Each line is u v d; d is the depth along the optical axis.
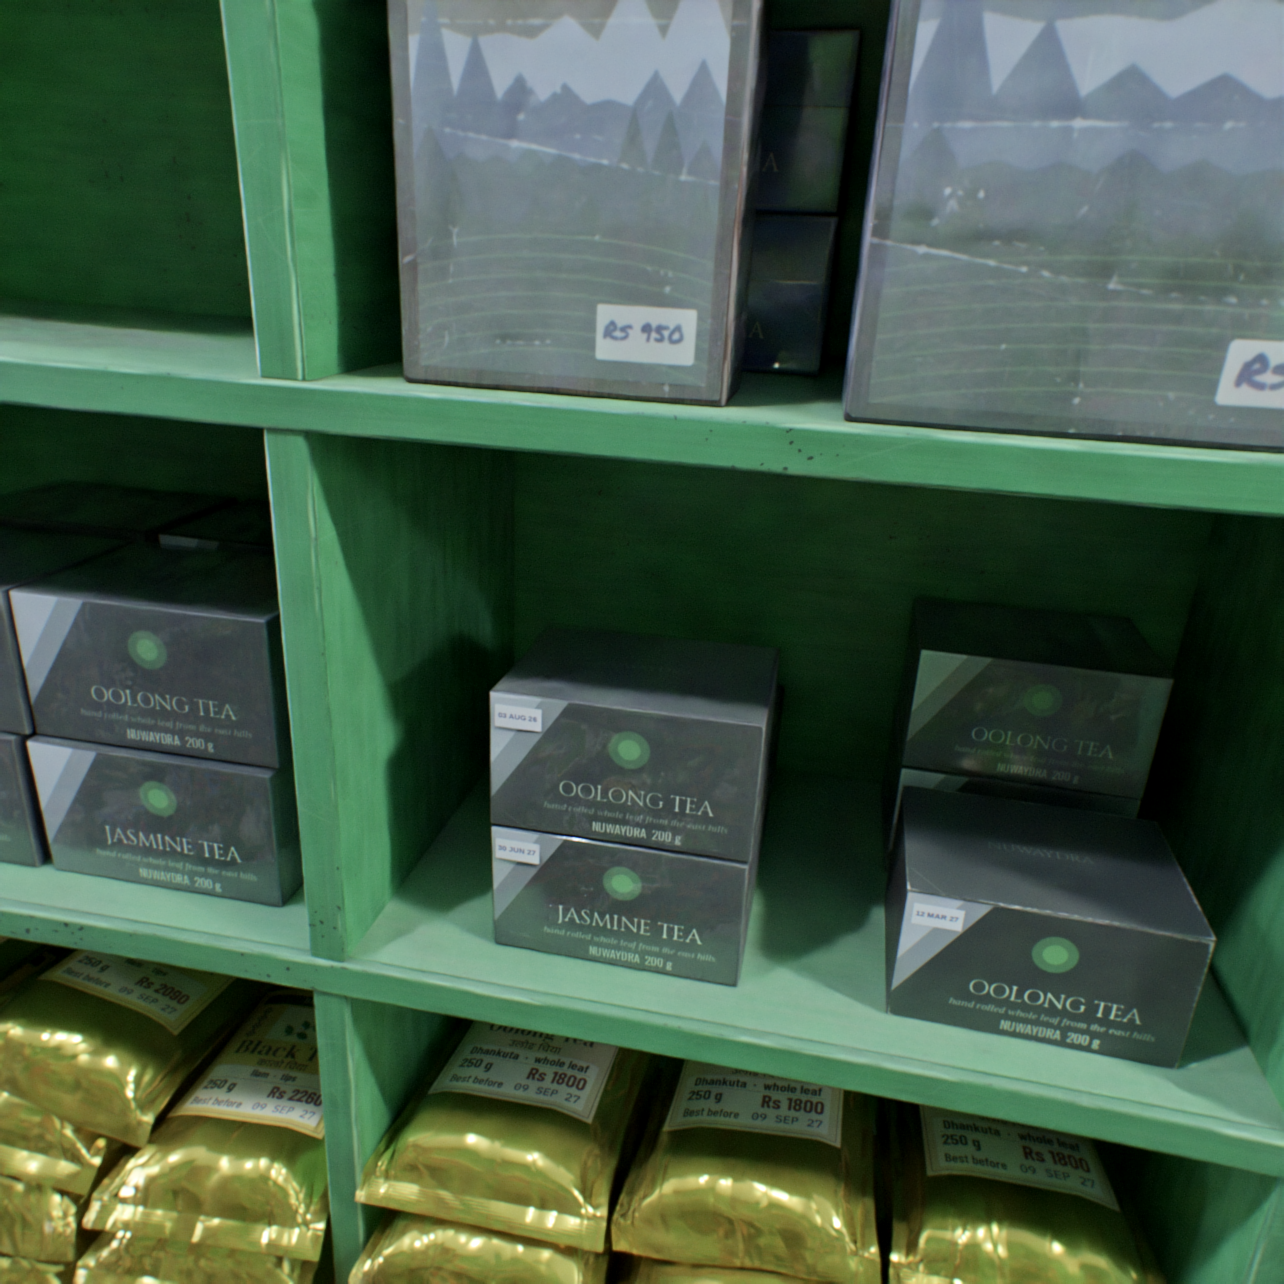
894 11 0.321
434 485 0.536
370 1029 0.540
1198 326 0.335
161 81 0.623
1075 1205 0.529
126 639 0.499
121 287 0.675
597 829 0.477
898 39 0.322
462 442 0.386
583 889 0.491
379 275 0.446
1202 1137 0.431
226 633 0.486
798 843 0.618
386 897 0.539
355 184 0.417
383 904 0.536
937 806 0.525
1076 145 0.323
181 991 0.650
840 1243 0.504
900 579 0.641
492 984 0.487
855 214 0.572
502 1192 0.536
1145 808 0.647
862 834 0.631
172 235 0.656
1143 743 0.532
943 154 0.331
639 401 0.392
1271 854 0.473
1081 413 0.351
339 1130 0.538
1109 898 0.456
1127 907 0.450
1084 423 0.352
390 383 0.404
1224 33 0.307
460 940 0.517
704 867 0.473
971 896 0.452
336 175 0.401
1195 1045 0.474
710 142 0.353
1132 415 0.348
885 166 0.336
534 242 0.376
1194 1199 0.515
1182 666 0.613
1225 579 0.564
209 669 0.496
